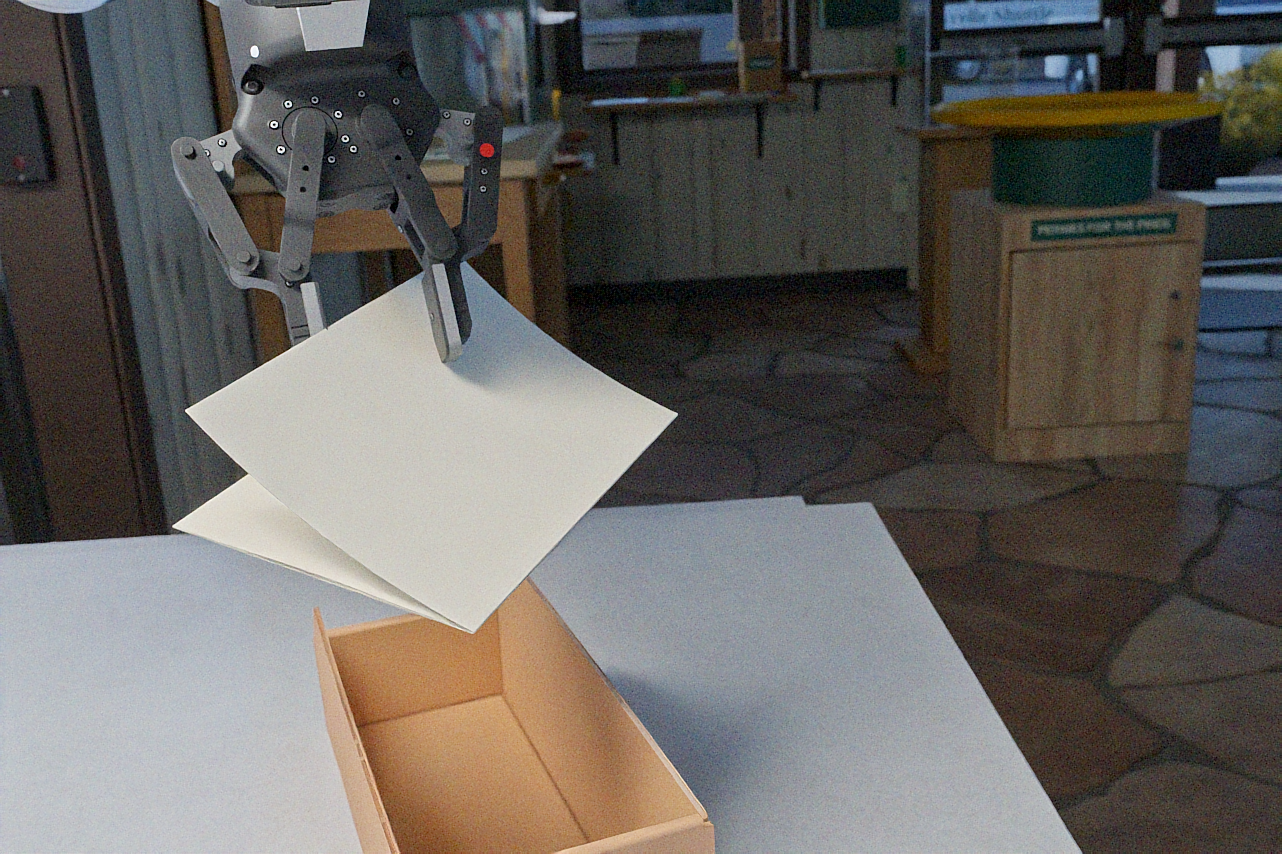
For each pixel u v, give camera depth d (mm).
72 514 1805
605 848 427
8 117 1624
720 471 3340
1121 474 3159
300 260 504
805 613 820
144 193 1904
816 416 3768
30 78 1639
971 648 2325
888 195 5387
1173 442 3286
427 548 451
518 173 2275
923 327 4367
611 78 5204
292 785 658
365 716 705
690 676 747
